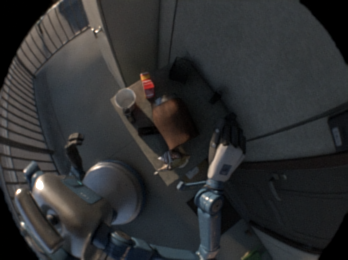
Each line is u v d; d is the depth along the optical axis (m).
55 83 1.617
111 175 1.296
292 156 0.507
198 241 1.547
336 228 0.243
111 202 1.263
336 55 0.125
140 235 1.500
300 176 0.536
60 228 0.418
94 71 1.689
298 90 0.338
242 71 0.506
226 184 1.639
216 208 0.563
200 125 0.721
